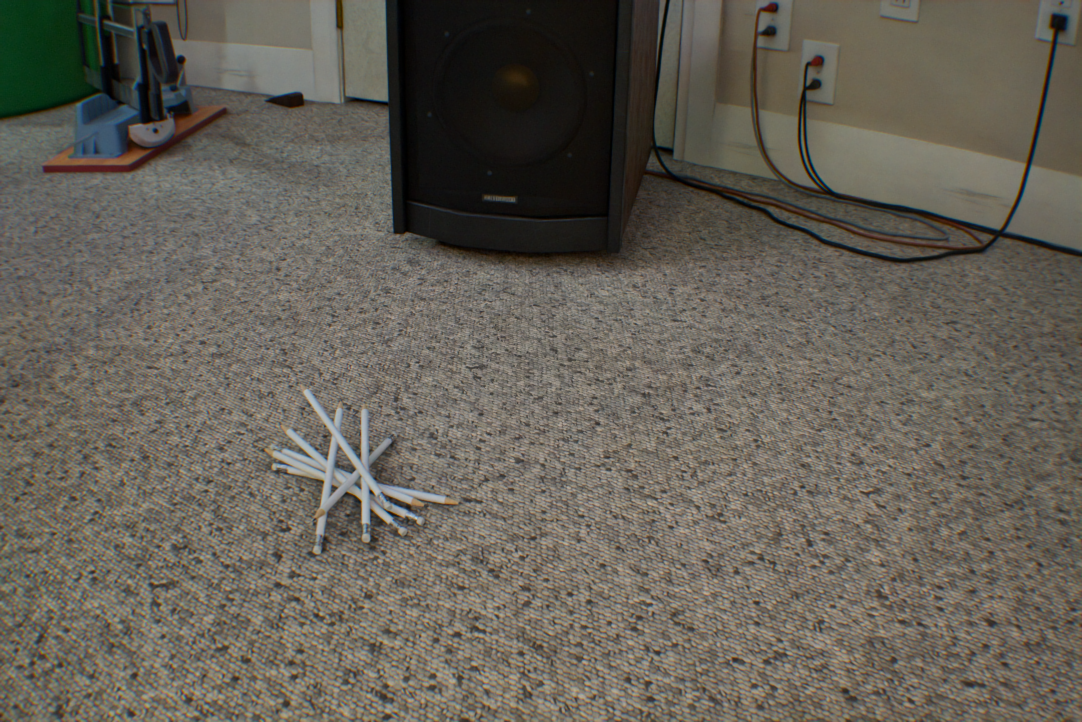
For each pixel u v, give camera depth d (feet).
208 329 3.743
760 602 2.388
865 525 2.675
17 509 2.636
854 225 4.999
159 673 2.105
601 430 3.128
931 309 4.056
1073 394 3.382
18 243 4.632
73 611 2.269
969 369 3.553
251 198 5.234
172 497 2.735
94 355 3.527
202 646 2.197
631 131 4.283
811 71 5.361
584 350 3.635
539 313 3.922
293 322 3.811
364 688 2.107
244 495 2.759
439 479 2.863
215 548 2.534
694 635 2.282
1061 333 3.874
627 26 3.829
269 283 4.162
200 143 6.339
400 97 4.185
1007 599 2.364
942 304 4.110
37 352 3.541
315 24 7.162
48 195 5.358
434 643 2.247
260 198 5.233
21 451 2.914
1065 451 3.020
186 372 3.422
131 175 5.682
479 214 4.289
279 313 3.885
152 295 4.037
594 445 3.047
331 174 5.641
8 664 2.079
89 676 2.074
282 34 7.461
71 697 2.009
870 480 2.879
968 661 2.167
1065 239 4.890
